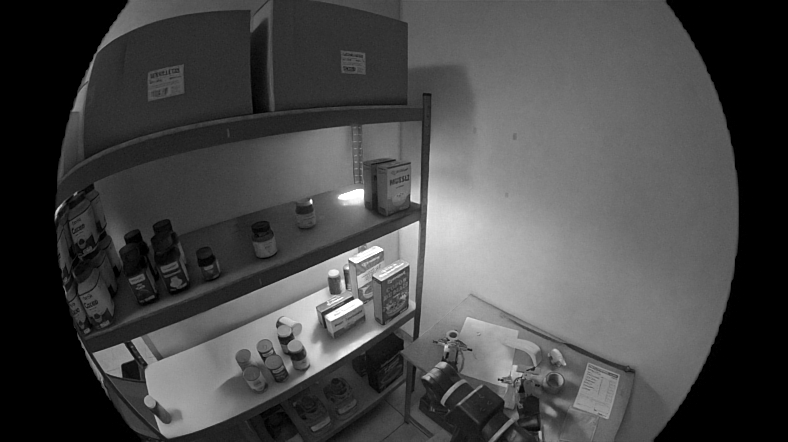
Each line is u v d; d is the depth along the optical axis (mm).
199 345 1023
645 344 819
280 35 590
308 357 1018
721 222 457
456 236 1557
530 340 1205
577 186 982
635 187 793
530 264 1244
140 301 485
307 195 1330
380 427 1489
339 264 1618
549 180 1071
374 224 1005
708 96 373
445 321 1378
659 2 353
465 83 1228
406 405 1420
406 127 1602
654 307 784
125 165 383
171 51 416
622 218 862
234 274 684
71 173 244
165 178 816
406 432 1454
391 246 1919
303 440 1090
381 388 1474
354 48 767
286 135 1154
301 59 659
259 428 1148
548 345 1157
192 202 926
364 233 968
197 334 1046
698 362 464
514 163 1174
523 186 1172
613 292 941
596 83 795
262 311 1306
